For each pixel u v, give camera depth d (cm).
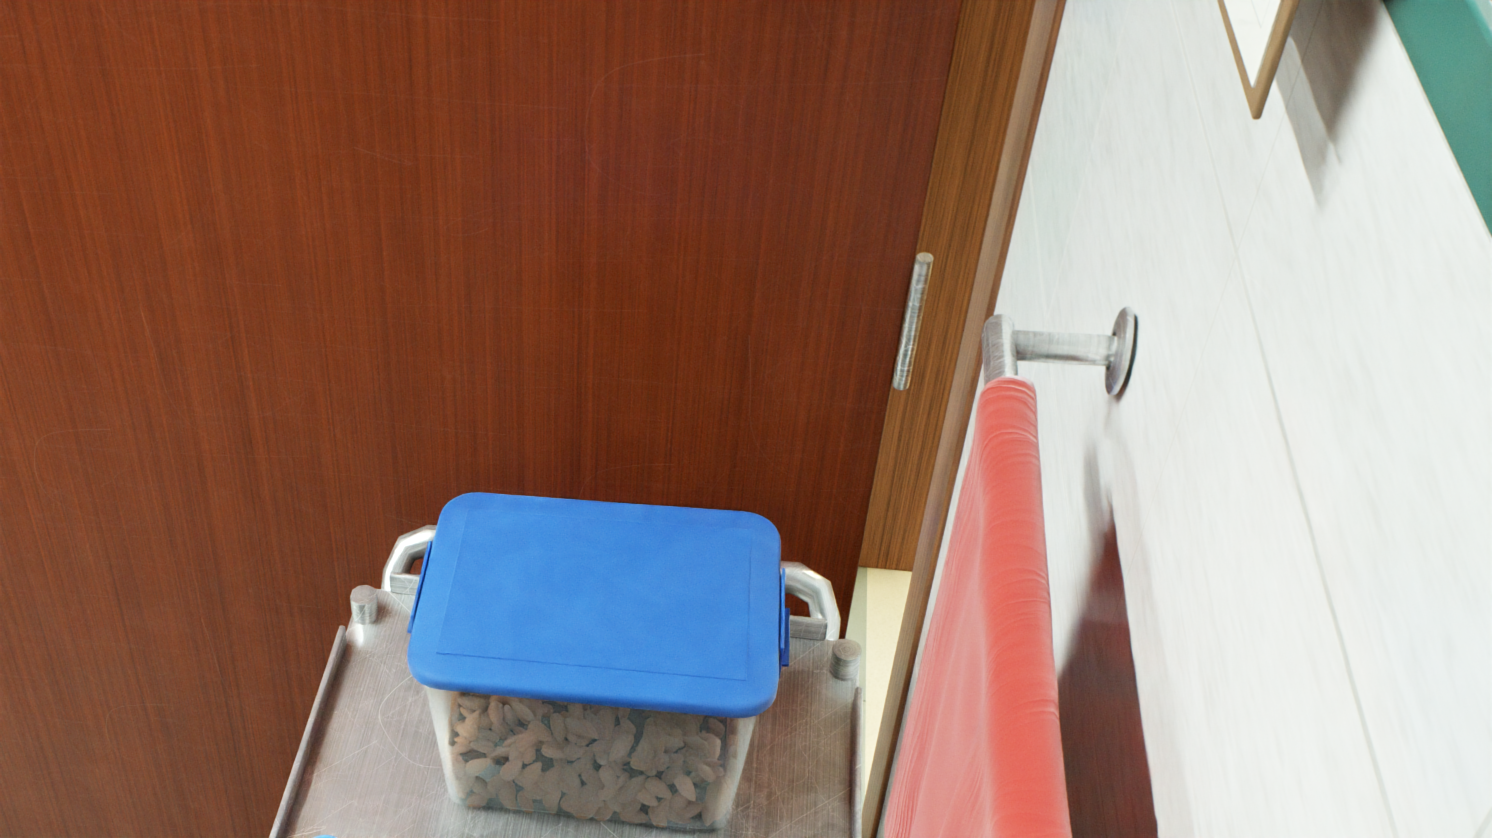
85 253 129.8
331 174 121.4
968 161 218.7
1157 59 73.2
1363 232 46.3
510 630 105.2
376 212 122.9
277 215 124.5
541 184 119.1
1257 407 53.7
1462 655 37.5
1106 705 69.1
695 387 128.5
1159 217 69.5
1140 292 71.3
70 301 133.2
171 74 118.4
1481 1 41.1
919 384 242.4
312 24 114.0
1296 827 46.3
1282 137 54.5
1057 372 87.6
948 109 214.7
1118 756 66.3
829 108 111.9
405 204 122.0
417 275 125.9
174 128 121.2
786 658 105.7
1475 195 39.6
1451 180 41.0
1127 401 71.3
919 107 110.9
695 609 105.6
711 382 128.0
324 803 115.2
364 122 118.2
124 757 171.5
